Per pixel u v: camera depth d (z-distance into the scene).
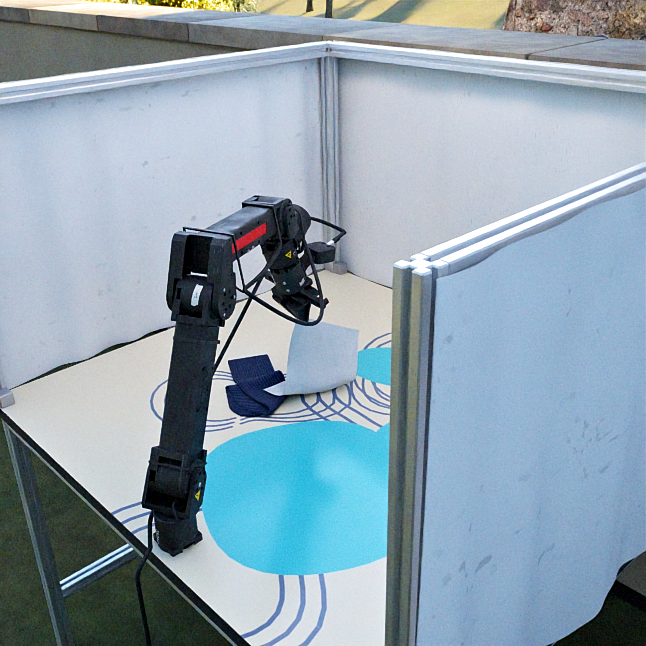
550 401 0.727
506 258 0.592
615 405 0.830
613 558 1.008
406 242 1.883
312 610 1.019
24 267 1.501
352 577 1.071
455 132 1.660
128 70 1.474
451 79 1.628
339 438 1.371
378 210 1.904
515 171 1.579
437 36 2.029
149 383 1.557
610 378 0.798
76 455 1.342
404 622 0.701
